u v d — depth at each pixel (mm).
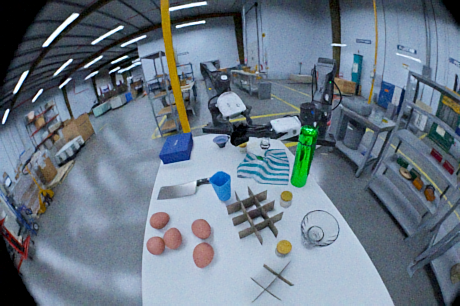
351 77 5817
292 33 7099
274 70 8605
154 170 2035
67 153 2640
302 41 7541
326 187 1573
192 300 247
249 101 4515
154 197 543
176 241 352
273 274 308
